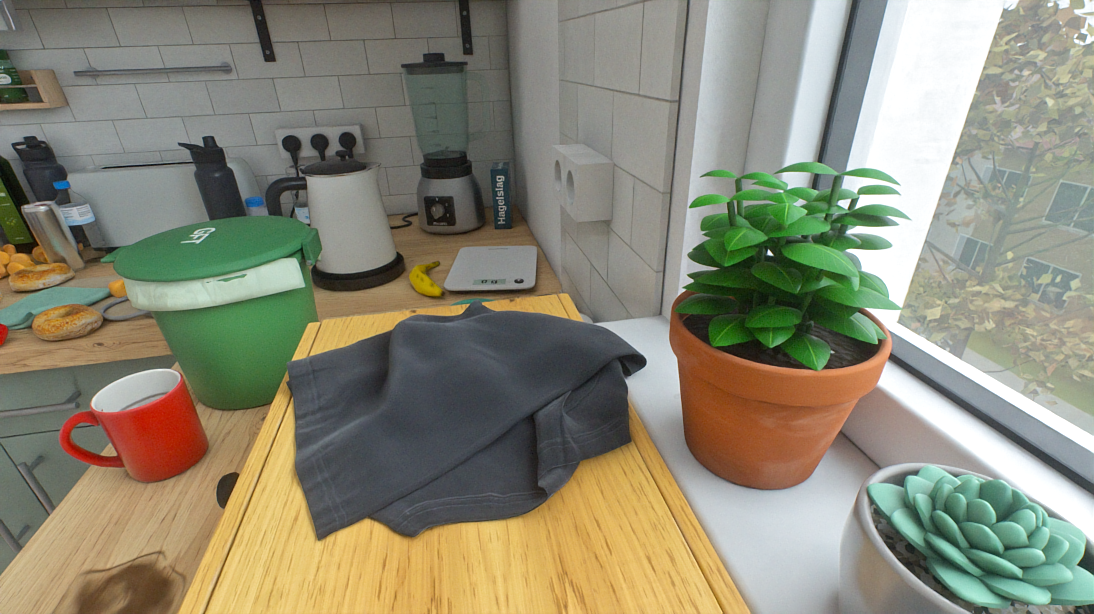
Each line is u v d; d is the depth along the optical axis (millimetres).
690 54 390
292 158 1245
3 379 853
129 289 564
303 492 296
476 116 1339
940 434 268
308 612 232
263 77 1209
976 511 182
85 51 1124
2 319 883
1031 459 249
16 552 960
